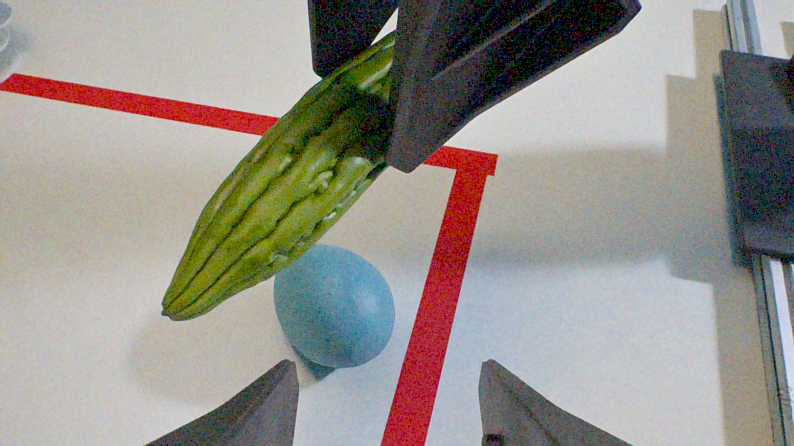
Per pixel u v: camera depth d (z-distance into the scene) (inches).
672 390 13.66
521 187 17.32
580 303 15.01
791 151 16.80
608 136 18.62
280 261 7.18
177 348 14.18
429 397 13.50
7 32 20.07
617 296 15.14
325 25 8.36
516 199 17.04
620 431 13.08
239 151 18.09
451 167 17.75
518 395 4.44
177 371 13.83
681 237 16.28
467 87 7.27
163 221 16.46
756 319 14.78
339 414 13.26
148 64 20.54
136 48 21.07
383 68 7.99
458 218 16.60
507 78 7.30
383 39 8.56
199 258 6.79
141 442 12.85
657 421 13.22
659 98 19.71
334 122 7.42
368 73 7.88
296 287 12.71
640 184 17.43
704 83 20.19
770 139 17.08
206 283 6.78
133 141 18.31
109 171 17.56
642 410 13.37
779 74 18.84
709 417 13.29
